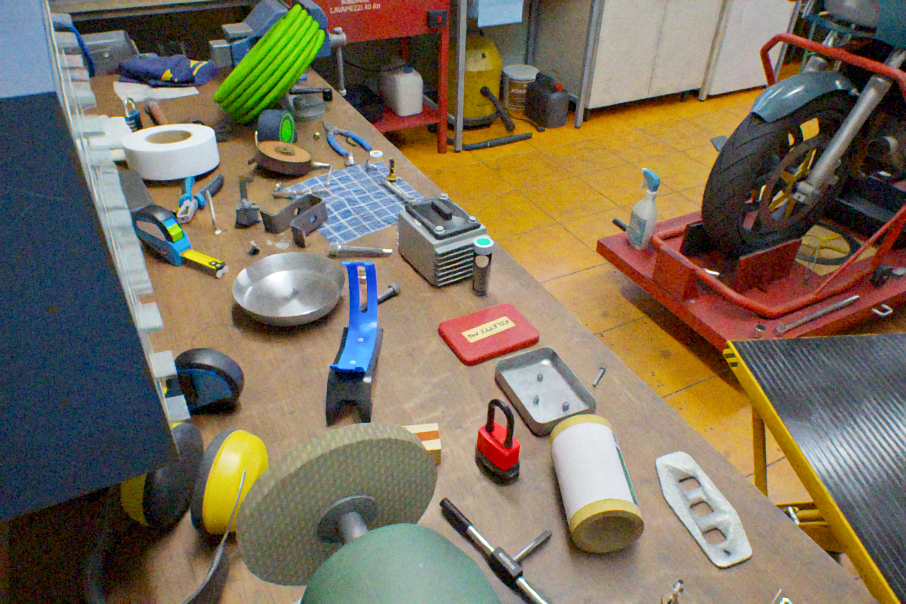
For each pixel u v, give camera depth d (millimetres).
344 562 403
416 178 1231
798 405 1162
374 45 3509
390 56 3344
